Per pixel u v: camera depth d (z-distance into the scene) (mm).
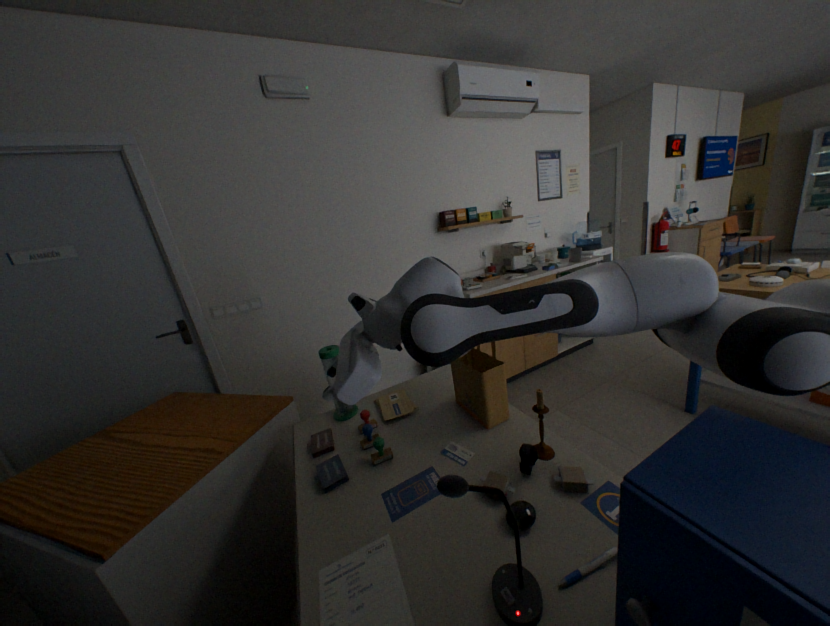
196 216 1621
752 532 252
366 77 1886
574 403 2004
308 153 1814
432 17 1679
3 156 1307
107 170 1461
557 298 345
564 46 2202
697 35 2364
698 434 362
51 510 771
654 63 2737
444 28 1787
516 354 2295
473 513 609
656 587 311
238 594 900
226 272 1731
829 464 299
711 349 349
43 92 1301
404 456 799
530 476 673
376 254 2126
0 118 1261
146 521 697
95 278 1511
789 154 4790
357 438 905
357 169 1962
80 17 1311
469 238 2468
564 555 508
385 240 2138
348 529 619
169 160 1530
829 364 282
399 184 2111
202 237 1650
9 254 1363
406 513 633
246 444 963
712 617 265
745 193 5346
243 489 942
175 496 758
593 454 1568
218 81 1562
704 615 271
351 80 1850
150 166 1501
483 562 518
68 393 1542
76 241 1457
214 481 856
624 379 2179
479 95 2072
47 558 688
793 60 3232
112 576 633
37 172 1360
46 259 1419
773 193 5049
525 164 2597
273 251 1823
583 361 2530
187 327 1725
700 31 2311
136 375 1657
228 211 1683
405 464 770
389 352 2317
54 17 1278
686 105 3552
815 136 4294
